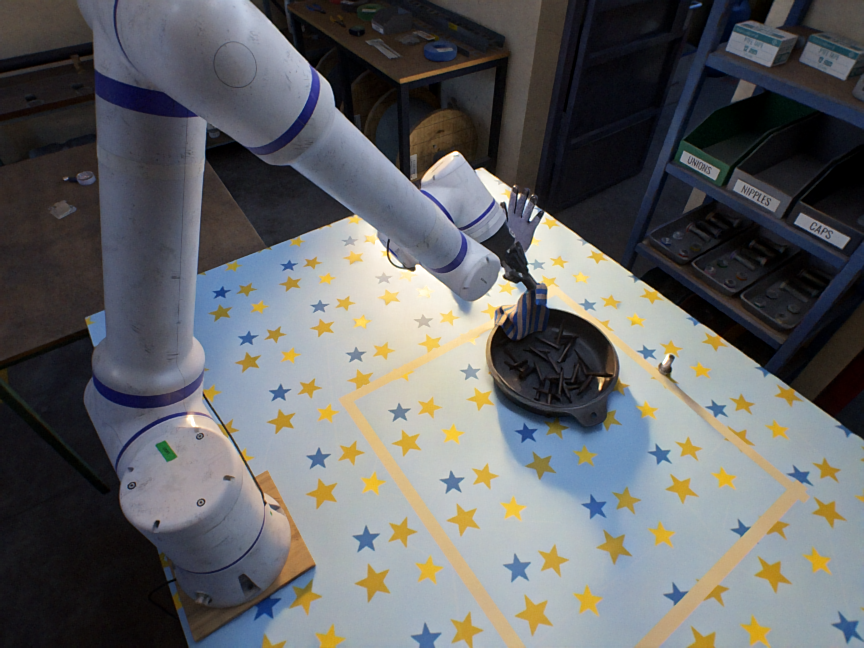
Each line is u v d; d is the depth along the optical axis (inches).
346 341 49.44
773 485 39.70
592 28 90.81
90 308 56.59
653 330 50.76
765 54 46.78
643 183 131.13
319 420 43.42
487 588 34.55
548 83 97.70
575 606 33.82
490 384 46.13
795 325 54.73
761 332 56.50
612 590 34.50
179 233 25.50
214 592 31.92
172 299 27.32
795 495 39.13
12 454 77.70
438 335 50.07
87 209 69.37
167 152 22.84
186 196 24.75
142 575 66.20
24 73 112.88
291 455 41.17
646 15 99.72
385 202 26.90
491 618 33.30
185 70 17.18
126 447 29.39
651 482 39.84
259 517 31.70
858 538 36.89
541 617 33.36
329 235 60.65
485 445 41.95
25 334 53.89
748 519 37.86
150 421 29.96
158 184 23.43
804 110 57.54
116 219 24.12
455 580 34.89
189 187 24.65
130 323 27.17
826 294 49.01
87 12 20.78
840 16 52.95
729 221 69.04
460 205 39.48
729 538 36.90
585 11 89.45
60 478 75.17
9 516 71.16
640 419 43.74
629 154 126.24
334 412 43.98
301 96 19.93
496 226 40.93
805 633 32.71
